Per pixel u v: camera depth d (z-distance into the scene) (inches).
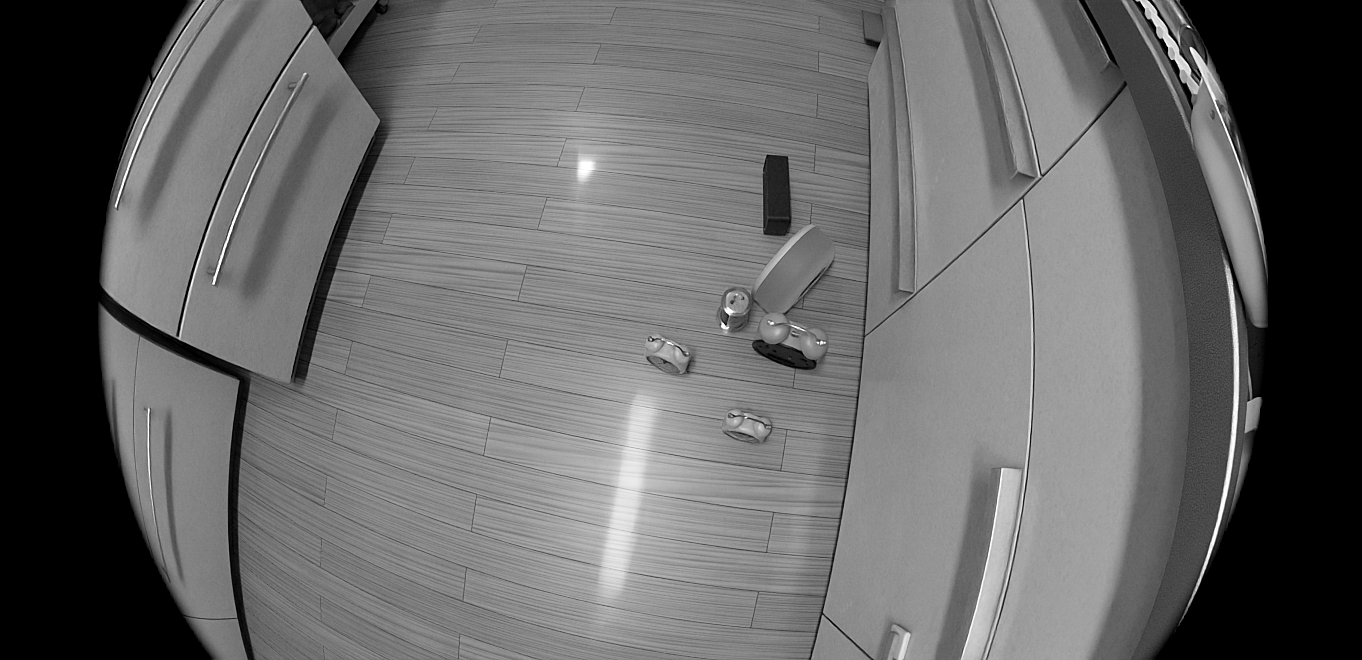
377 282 40.39
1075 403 11.27
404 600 32.77
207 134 20.12
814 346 33.23
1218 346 4.93
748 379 38.13
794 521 35.17
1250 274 3.74
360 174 43.67
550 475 36.14
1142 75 7.08
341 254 41.22
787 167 39.92
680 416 37.40
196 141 19.12
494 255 40.94
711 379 38.14
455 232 41.59
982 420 16.79
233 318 26.82
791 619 32.98
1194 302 5.93
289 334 34.19
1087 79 10.84
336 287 40.30
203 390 29.44
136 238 14.50
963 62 20.97
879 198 35.32
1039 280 14.24
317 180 34.76
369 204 42.63
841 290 40.03
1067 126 12.43
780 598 33.50
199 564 23.93
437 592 33.18
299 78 28.50
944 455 19.34
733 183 42.64
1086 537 9.06
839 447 36.65
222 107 20.83
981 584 12.33
